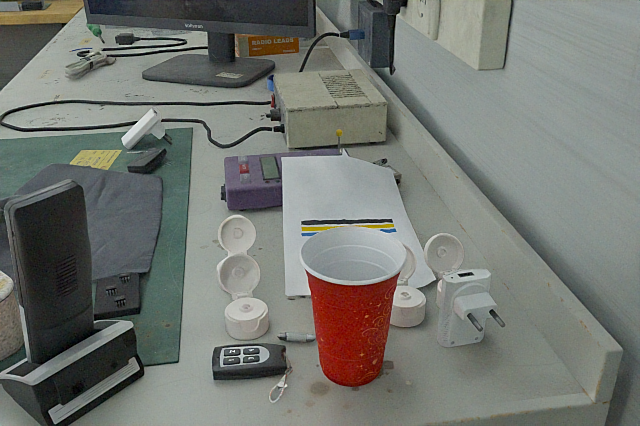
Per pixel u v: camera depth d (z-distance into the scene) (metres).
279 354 0.525
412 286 0.622
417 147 0.880
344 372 0.494
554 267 0.605
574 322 0.503
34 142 0.989
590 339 0.482
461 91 0.803
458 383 0.507
